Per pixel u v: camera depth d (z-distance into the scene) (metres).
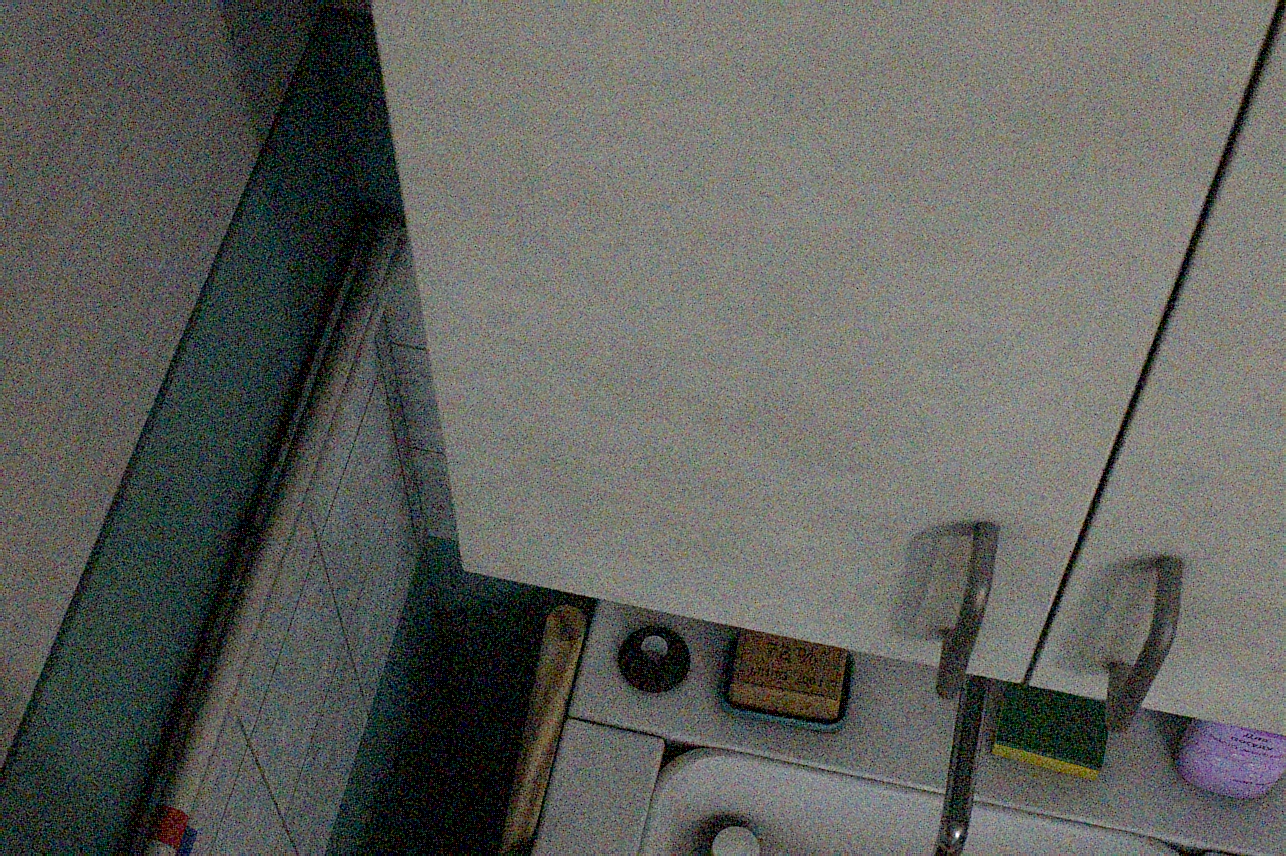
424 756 1.884
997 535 0.872
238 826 1.285
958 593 0.932
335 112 1.233
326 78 1.202
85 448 0.933
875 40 0.644
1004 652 0.970
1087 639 0.939
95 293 0.913
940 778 1.557
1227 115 0.632
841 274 0.752
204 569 1.139
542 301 0.816
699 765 1.583
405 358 1.467
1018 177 0.682
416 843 1.923
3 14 0.772
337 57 1.206
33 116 0.815
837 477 0.873
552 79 0.700
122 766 1.059
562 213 0.764
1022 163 0.675
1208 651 0.921
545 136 0.728
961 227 0.711
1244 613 0.884
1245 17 0.596
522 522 0.981
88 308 0.908
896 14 0.632
